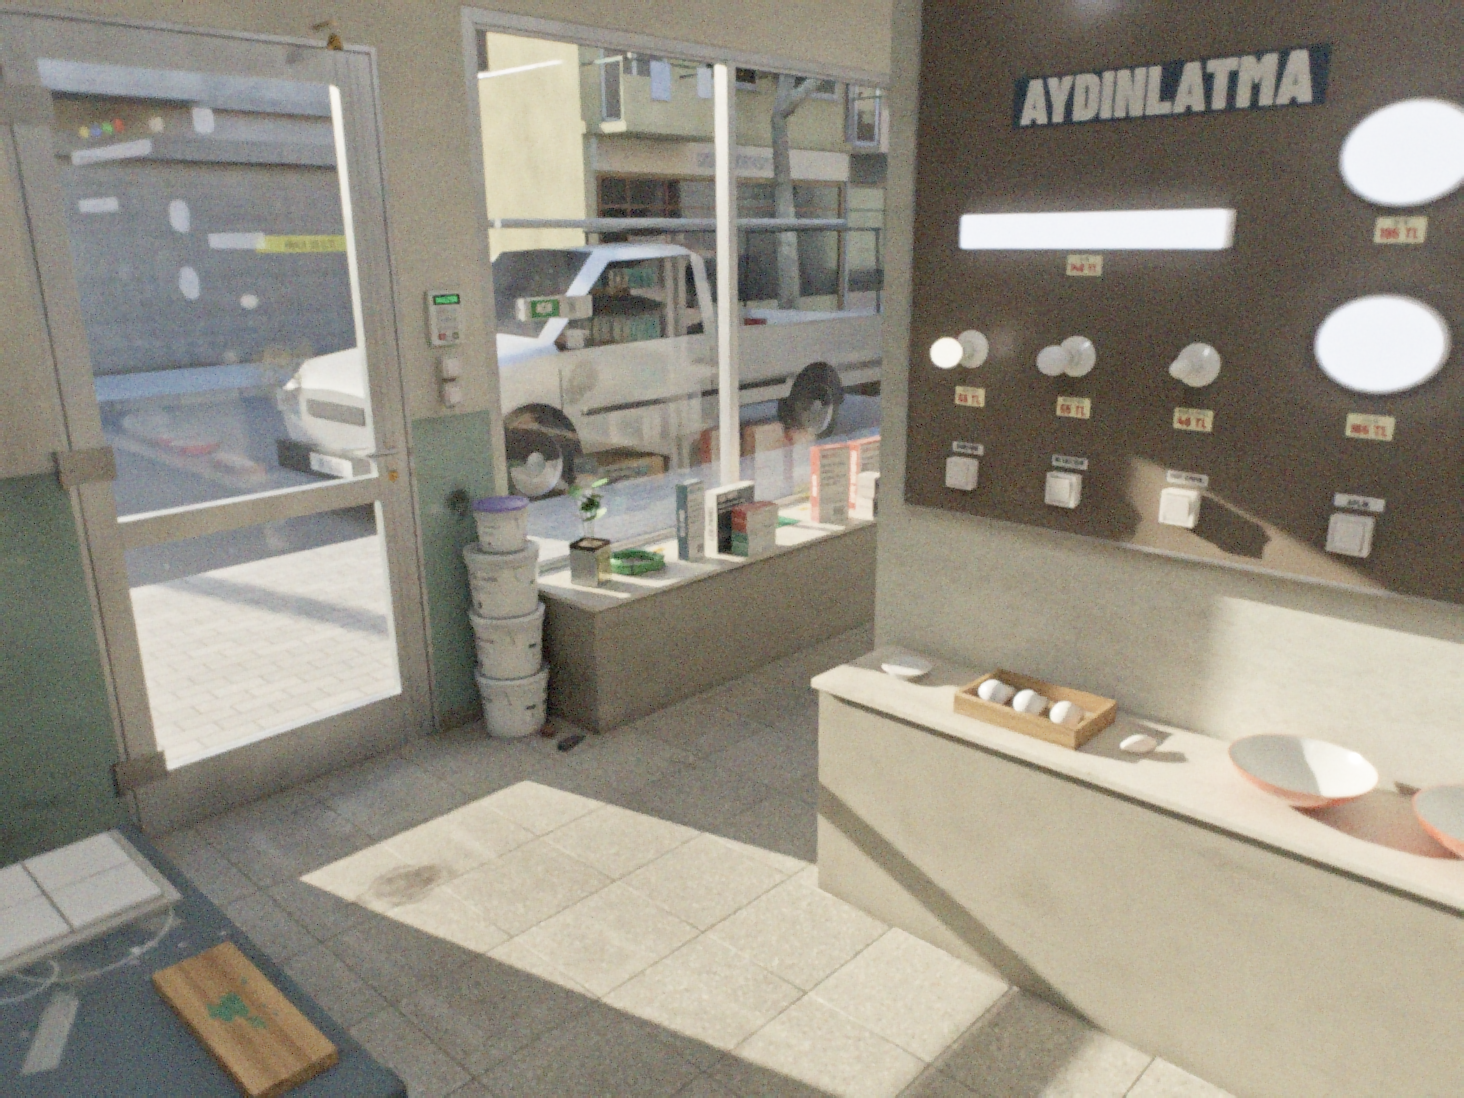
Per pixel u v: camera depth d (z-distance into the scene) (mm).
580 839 3133
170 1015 1173
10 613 2778
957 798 2497
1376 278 1937
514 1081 2236
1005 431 2511
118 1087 1074
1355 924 1940
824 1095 2191
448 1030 2383
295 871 2989
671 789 3410
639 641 3833
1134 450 2310
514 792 3402
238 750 3288
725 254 4412
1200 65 2060
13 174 2609
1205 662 2351
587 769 3544
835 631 4683
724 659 4185
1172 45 2087
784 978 2537
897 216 2643
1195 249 2138
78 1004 1191
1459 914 1819
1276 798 2046
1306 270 2011
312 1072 1082
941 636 2820
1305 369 2048
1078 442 2394
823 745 2756
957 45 2390
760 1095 2193
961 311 2524
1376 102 1881
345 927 2744
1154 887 2199
